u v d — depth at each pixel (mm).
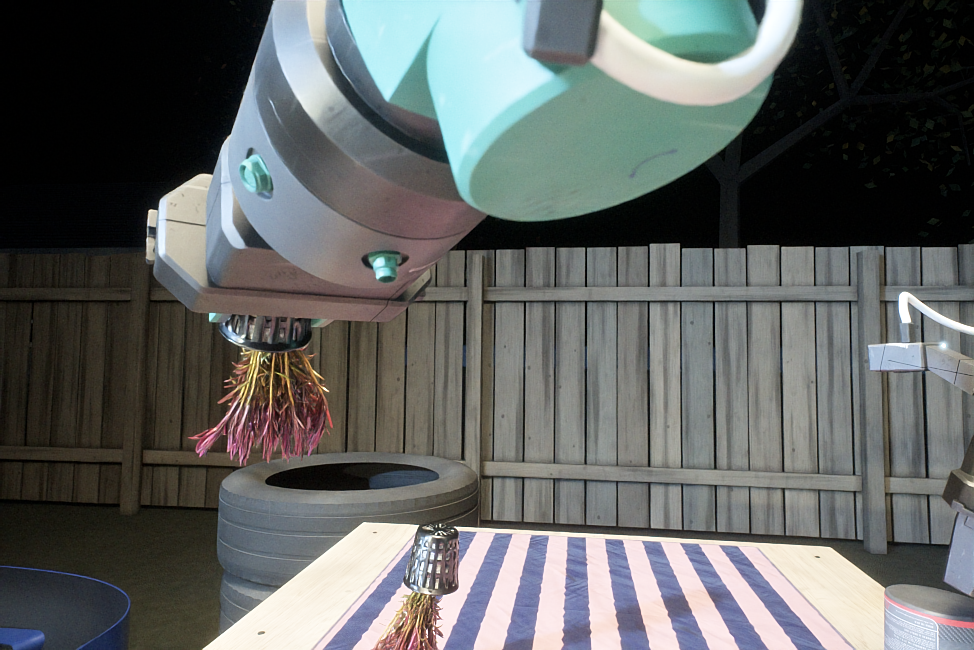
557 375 4166
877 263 3812
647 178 149
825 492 3904
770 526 3932
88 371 4617
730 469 3984
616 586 808
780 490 3937
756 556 941
